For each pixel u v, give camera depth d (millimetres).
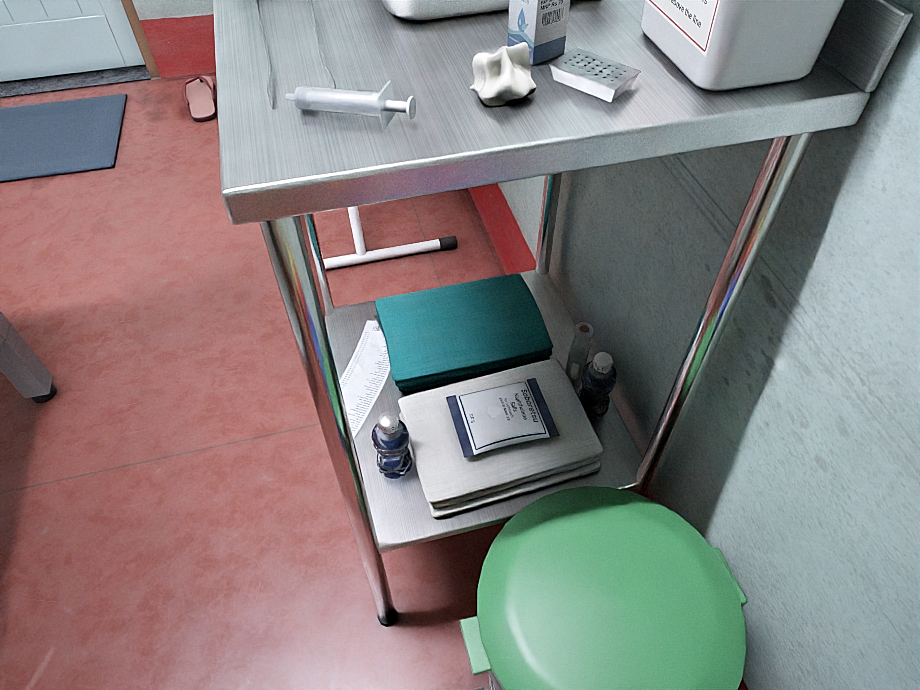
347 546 1058
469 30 484
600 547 652
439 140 390
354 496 666
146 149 1792
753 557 691
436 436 842
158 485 1130
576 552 648
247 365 1301
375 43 471
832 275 500
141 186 1683
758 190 500
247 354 1320
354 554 1050
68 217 1602
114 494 1119
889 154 429
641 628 601
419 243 1501
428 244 1501
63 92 1990
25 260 1502
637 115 408
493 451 828
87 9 1926
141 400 1246
